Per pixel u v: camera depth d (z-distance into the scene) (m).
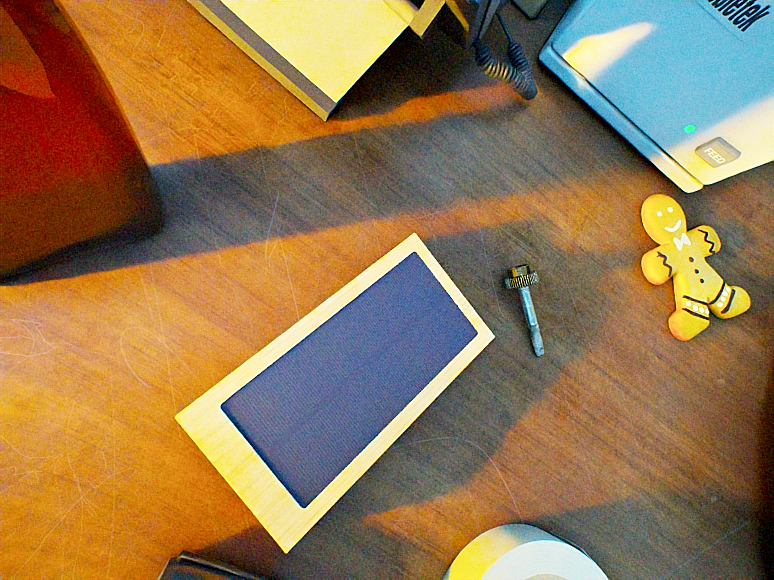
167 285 0.209
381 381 0.216
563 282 0.298
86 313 0.194
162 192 0.217
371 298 0.224
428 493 0.232
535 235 0.298
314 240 0.240
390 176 0.267
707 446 0.311
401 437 0.233
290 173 0.244
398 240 0.259
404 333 0.226
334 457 0.200
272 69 0.246
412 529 0.225
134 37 0.229
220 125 0.235
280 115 0.249
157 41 0.233
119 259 0.204
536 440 0.263
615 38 0.289
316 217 0.244
